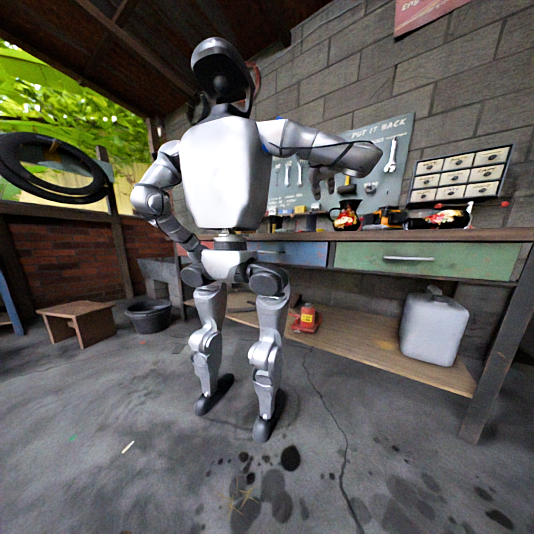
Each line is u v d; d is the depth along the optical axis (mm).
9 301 1066
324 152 362
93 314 1020
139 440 540
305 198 1251
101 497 419
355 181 1069
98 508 402
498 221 815
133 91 1624
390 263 551
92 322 1018
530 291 421
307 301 1426
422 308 639
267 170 425
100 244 1655
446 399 702
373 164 369
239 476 460
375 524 385
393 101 923
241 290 1604
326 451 519
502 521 392
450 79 807
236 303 1292
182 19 1091
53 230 1412
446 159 762
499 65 731
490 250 434
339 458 503
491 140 780
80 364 869
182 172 419
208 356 588
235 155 359
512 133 747
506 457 511
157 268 1650
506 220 803
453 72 799
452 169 756
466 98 793
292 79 1159
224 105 384
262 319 507
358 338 832
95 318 1031
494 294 868
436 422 609
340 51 999
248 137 350
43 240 1379
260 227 1296
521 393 736
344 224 629
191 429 575
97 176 1406
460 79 792
